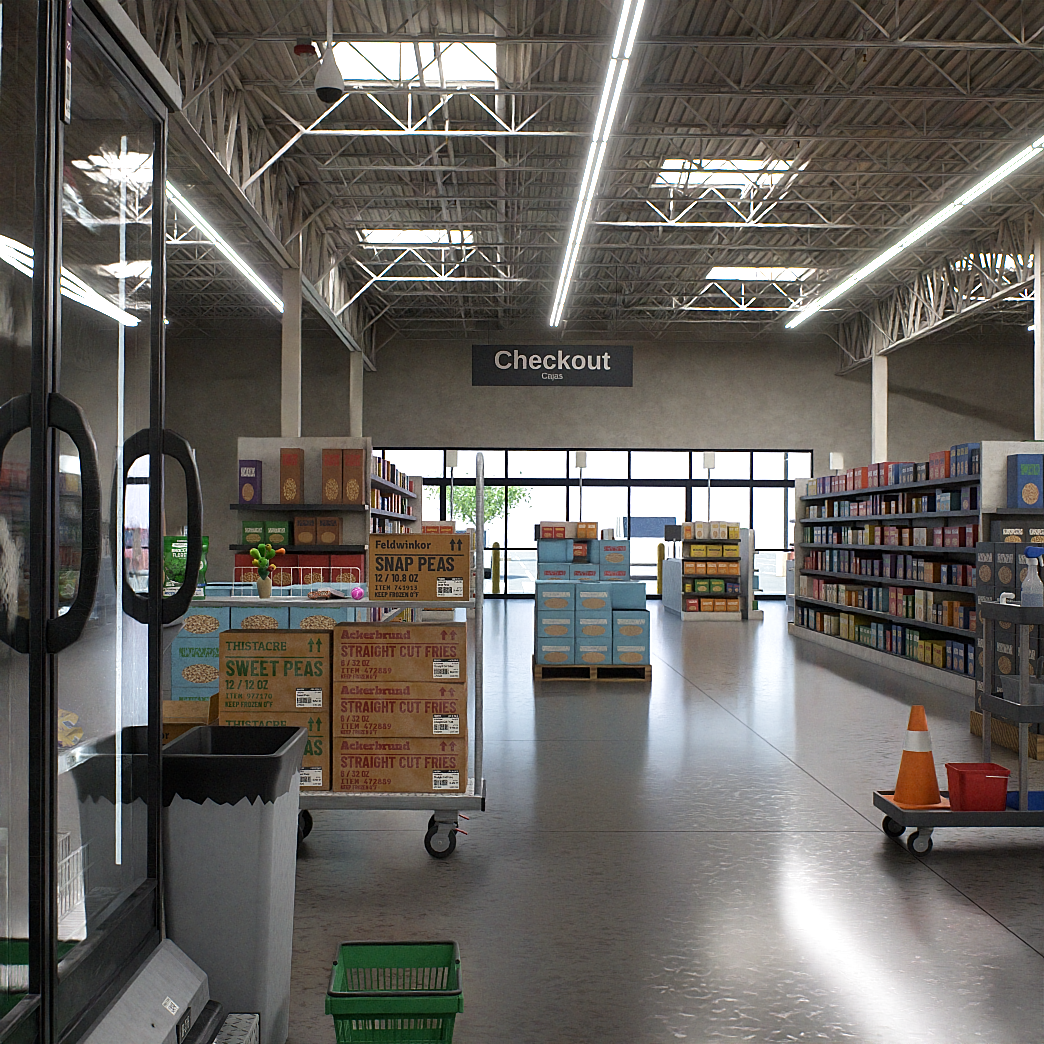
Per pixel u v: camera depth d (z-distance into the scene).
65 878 2.427
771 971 4.256
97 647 2.620
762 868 5.587
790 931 4.691
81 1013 2.491
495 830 6.292
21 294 2.191
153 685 3.041
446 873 5.484
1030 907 4.992
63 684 2.415
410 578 5.801
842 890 5.239
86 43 2.518
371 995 3.252
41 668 2.272
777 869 5.570
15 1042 2.157
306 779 5.775
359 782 5.750
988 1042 3.648
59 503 2.390
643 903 5.048
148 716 3.004
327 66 8.571
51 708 2.318
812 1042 3.653
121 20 2.647
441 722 5.749
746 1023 3.797
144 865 2.971
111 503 2.711
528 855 5.802
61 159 2.340
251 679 5.772
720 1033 3.720
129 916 2.831
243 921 3.251
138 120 2.887
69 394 2.441
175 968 3.035
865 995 4.031
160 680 3.053
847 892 5.209
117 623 2.757
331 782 5.839
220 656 5.773
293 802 3.591
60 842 2.399
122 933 2.778
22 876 2.206
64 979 2.404
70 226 2.438
